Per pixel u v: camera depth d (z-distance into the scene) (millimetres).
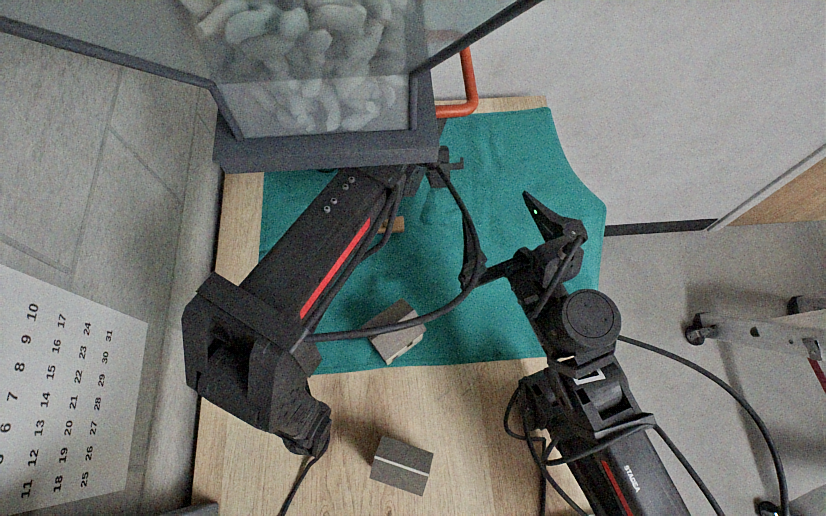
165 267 680
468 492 685
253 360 323
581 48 941
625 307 1736
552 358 491
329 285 404
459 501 681
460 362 761
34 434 419
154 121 676
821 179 1548
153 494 609
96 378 509
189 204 775
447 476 694
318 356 392
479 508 677
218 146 393
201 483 690
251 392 346
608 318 448
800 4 879
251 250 843
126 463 553
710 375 490
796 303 1681
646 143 1274
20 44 434
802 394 1610
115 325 549
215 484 689
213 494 684
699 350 1671
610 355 481
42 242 445
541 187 897
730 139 1285
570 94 1067
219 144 394
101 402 515
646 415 480
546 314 505
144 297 618
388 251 842
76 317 484
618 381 483
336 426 722
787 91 1112
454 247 845
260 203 883
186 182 769
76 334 482
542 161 921
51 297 451
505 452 708
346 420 726
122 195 583
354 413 730
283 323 321
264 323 321
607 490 542
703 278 1783
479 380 751
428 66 319
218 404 373
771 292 1761
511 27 881
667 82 1053
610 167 1377
